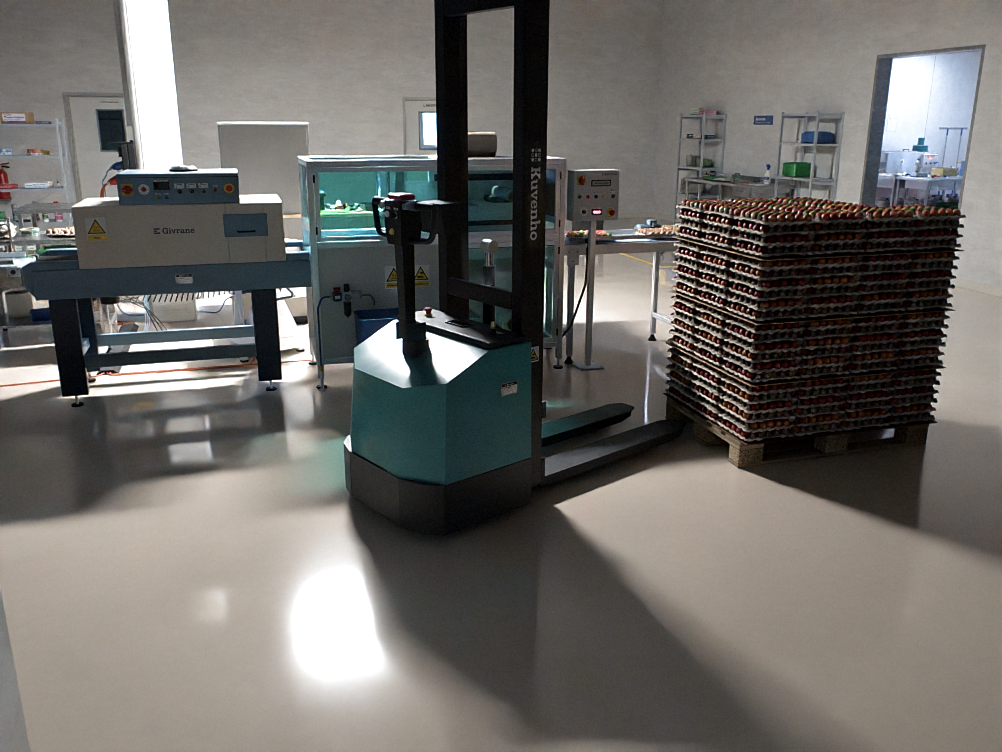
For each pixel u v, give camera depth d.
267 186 7.097
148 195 5.091
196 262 5.268
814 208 4.431
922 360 4.560
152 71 6.965
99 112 16.727
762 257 4.101
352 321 5.647
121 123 16.847
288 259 5.432
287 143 7.053
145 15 6.844
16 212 8.452
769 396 4.327
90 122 13.007
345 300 5.524
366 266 5.576
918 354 4.531
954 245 4.379
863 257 4.289
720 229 4.441
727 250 4.355
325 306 5.567
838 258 4.201
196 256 5.259
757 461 4.437
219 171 5.313
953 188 13.488
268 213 5.317
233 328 5.992
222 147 6.914
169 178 5.100
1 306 7.111
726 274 4.415
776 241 4.078
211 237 5.255
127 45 6.863
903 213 4.242
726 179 12.470
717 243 4.430
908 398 4.587
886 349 4.430
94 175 13.217
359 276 5.580
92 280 5.124
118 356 5.296
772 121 12.267
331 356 5.668
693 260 4.727
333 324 5.614
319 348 5.576
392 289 5.669
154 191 5.095
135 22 6.836
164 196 5.118
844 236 4.174
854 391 4.453
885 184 14.145
